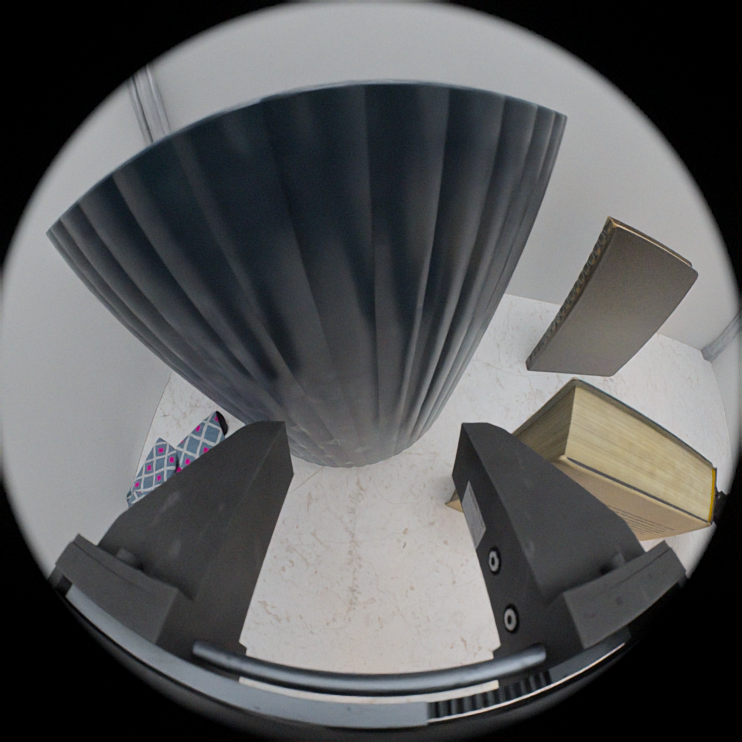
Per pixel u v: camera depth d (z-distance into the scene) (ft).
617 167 0.550
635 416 0.279
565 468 0.270
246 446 0.268
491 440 0.277
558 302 1.311
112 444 0.844
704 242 0.490
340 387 0.330
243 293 0.177
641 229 0.721
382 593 0.748
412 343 0.291
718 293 0.625
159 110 0.536
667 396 0.967
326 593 0.754
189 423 1.104
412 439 0.762
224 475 0.222
